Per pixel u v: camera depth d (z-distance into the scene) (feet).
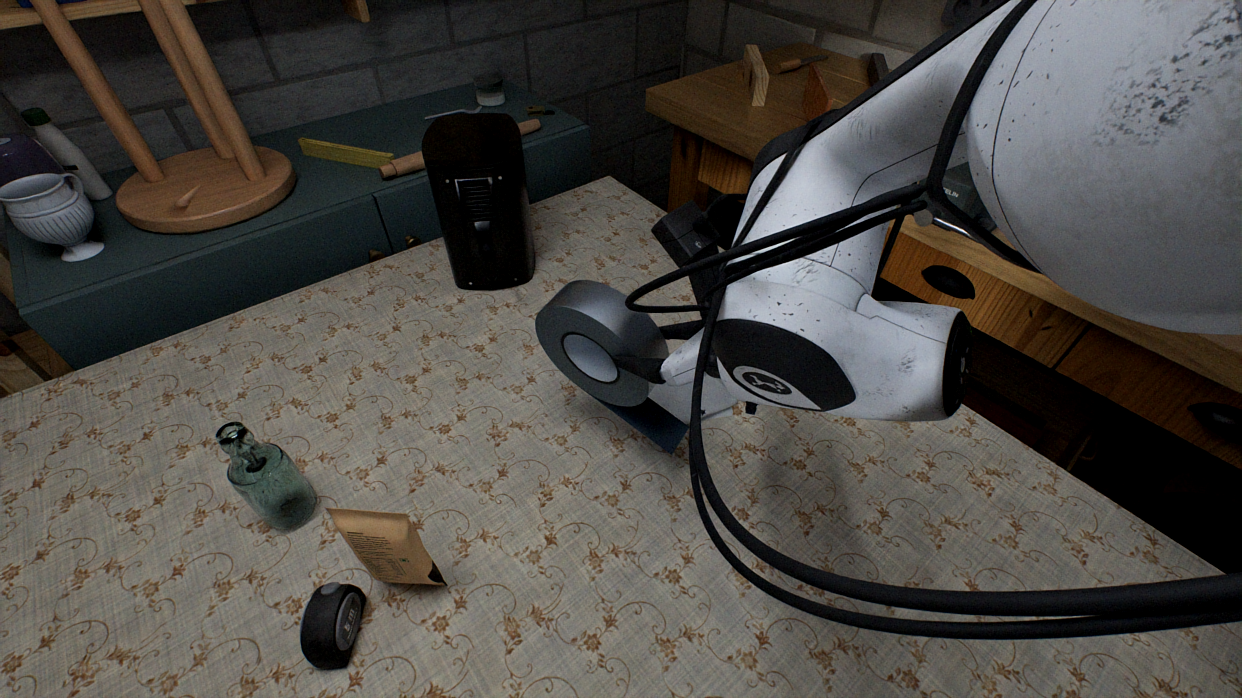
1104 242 0.439
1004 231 0.556
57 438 2.483
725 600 2.058
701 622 2.000
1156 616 0.324
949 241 3.162
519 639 1.942
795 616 2.024
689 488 2.391
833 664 1.913
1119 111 0.398
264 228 3.363
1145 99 0.382
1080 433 4.542
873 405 1.198
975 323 3.433
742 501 2.354
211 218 3.249
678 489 2.386
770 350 1.048
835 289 1.045
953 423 2.688
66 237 2.942
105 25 3.406
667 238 1.495
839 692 1.853
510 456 2.482
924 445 2.589
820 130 1.098
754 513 2.315
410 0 4.457
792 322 1.024
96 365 2.801
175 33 2.923
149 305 3.111
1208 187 0.365
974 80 0.583
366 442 2.514
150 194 3.370
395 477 2.389
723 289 1.119
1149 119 0.381
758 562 2.165
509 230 3.068
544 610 2.014
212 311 3.353
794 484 2.420
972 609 0.387
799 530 2.266
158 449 2.457
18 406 2.604
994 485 2.445
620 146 6.913
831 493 2.393
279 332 3.008
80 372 2.765
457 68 5.007
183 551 2.132
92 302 2.925
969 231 0.629
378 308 3.171
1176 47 0.364
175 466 2.398
